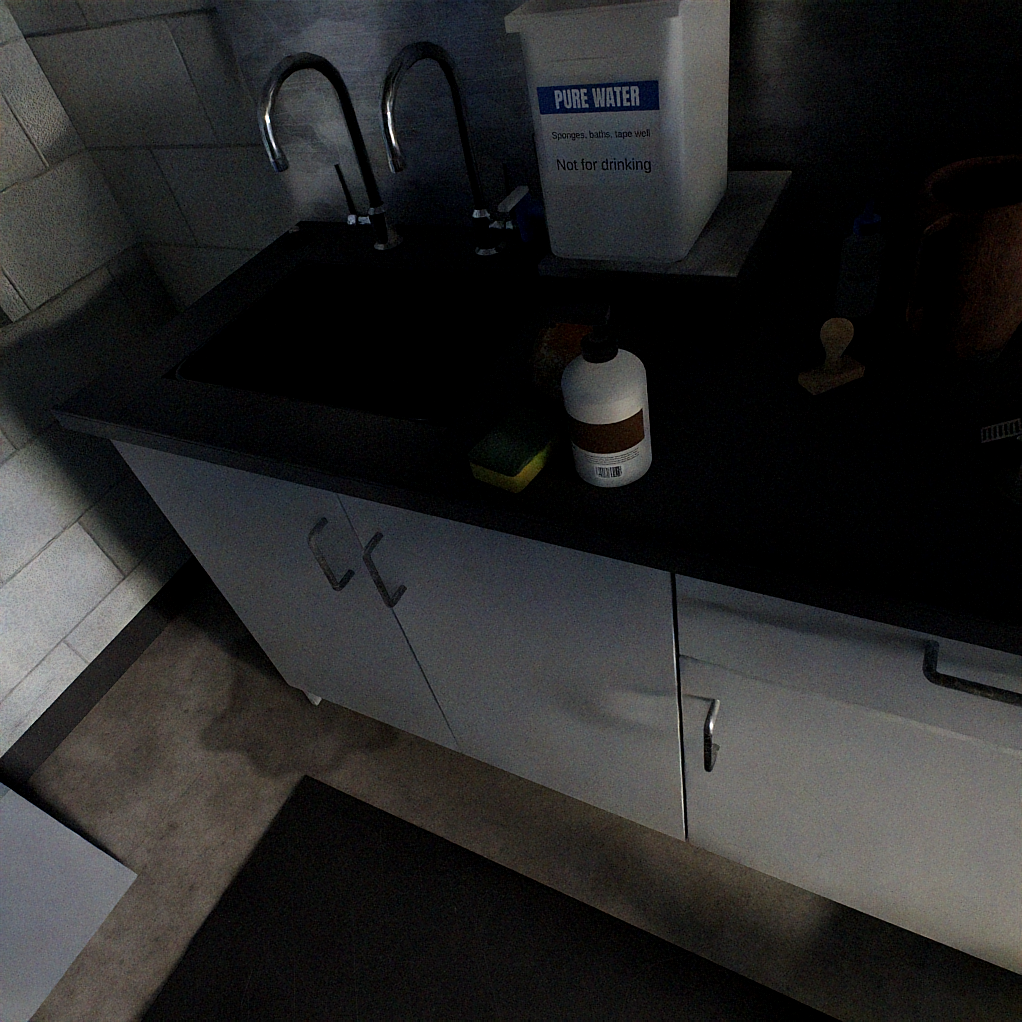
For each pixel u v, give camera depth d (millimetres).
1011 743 713
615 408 676
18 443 1564
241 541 1199
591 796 1298
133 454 1149
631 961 1241
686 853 1348
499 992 1245
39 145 1486
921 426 728
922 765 801
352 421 916
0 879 1253
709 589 753
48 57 1432
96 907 1438
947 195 737
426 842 1447
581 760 1206
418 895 1380
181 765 1679
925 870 958
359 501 942
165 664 1901
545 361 817
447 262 1176
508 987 1248
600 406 674
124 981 1374
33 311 1538
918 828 894
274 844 1502
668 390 842
